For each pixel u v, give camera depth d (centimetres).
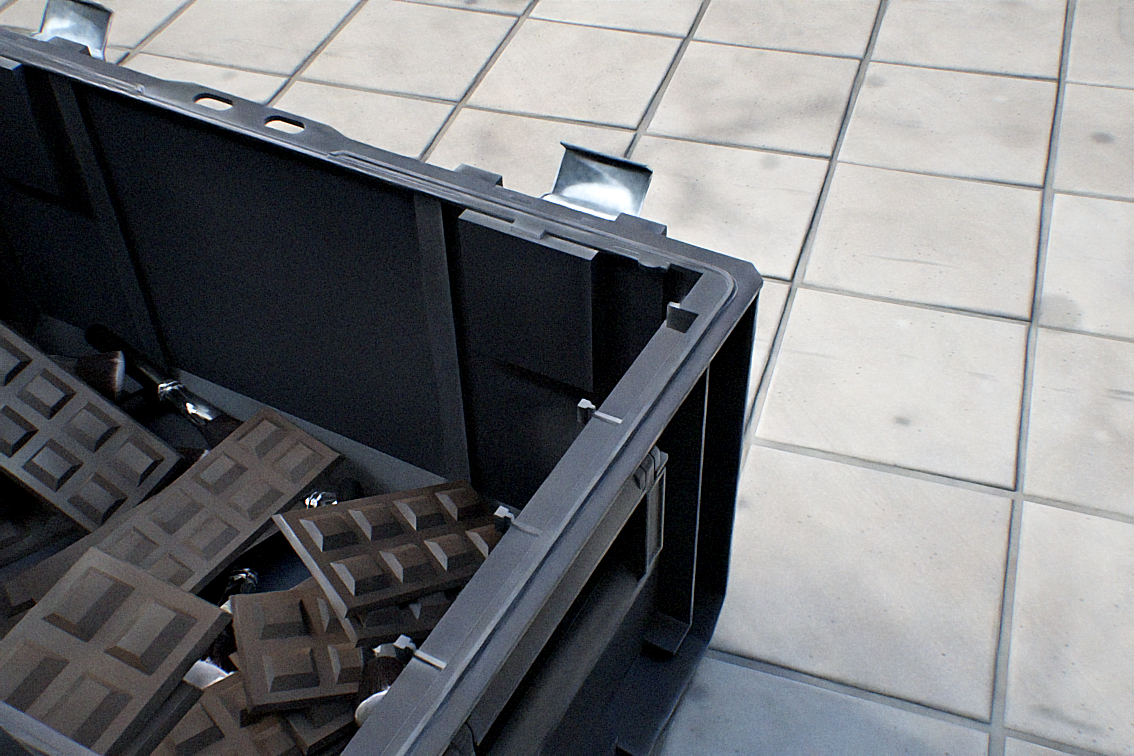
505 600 39.4
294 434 70.0
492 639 38.7
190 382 77.7
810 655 65.4
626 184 58.7
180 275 71.4
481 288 57.1
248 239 66.0
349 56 111.9
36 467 68.5
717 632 66.6
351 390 70.0
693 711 63.3
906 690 63.8
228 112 61.1
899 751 61.5
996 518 71.7
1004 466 74.4
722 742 62.0
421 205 56.9
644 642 63.3
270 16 117.6
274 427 69.8
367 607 57.0
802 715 63.0
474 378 63.6
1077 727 62.2
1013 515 72.1
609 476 43.2
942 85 104.9
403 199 58.0
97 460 69.5
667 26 114.0
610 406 47.8
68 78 64.1
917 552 70.1
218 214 66.0
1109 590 67.9
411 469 71.6
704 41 112.3
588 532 41.5
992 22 112.0
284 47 113.3
